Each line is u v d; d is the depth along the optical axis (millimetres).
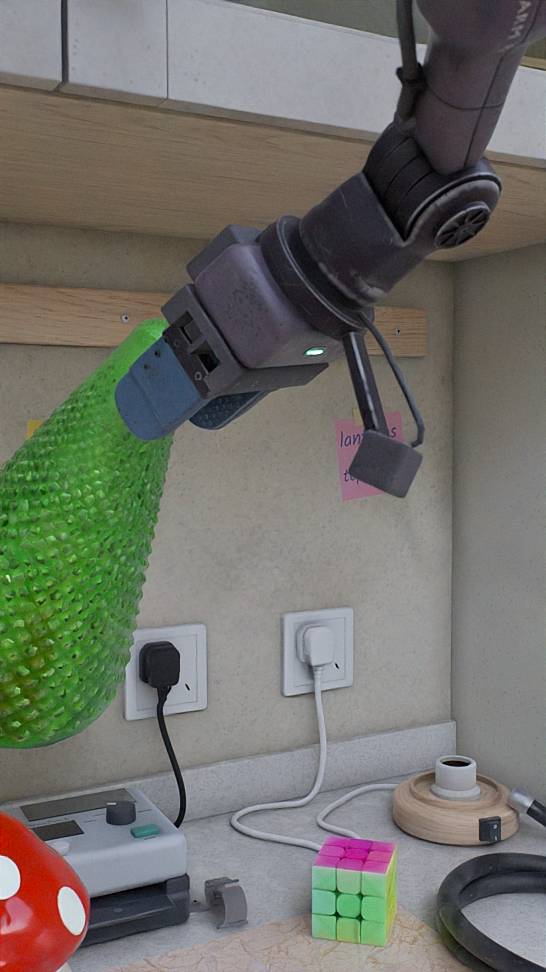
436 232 445
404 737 1088
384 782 1071
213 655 984
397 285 1064
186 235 933
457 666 1120
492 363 1052
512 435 1029
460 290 1093
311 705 1042
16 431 879
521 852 898
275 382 517
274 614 1015
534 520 1005
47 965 544
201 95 550
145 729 954
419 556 1099
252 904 803
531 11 346
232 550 988
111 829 780
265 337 459
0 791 890
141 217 849
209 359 497
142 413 515
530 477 1008
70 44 513
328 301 467
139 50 531
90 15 517
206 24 549
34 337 863
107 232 908
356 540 1058
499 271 1037
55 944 549
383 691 1086
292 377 527
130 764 948
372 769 1070
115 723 939
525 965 662
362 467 464
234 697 998
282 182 724
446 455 1109
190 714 976
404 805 939
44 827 782
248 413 987
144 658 929
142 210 820
